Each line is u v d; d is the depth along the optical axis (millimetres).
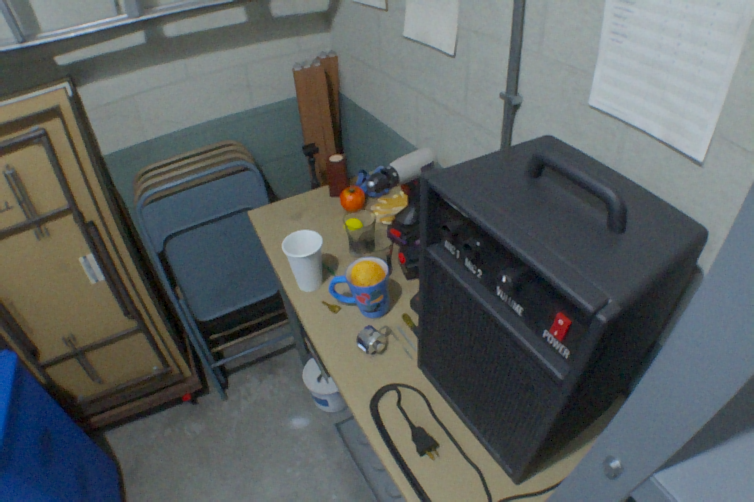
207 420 1656
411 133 1219
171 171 1460
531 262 425
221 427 1635
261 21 1337
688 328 144
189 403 1715
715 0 406
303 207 1266
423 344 768
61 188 1113
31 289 1177
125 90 1223
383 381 815
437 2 892
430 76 1032
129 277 1332
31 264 1147
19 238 1095
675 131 524
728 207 489
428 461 686
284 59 1460
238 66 1388
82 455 1149
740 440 189
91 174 1149
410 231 1085
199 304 1537
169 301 1731
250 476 1475
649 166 591
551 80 706
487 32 798
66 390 1390
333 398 1612
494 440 652
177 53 1252
